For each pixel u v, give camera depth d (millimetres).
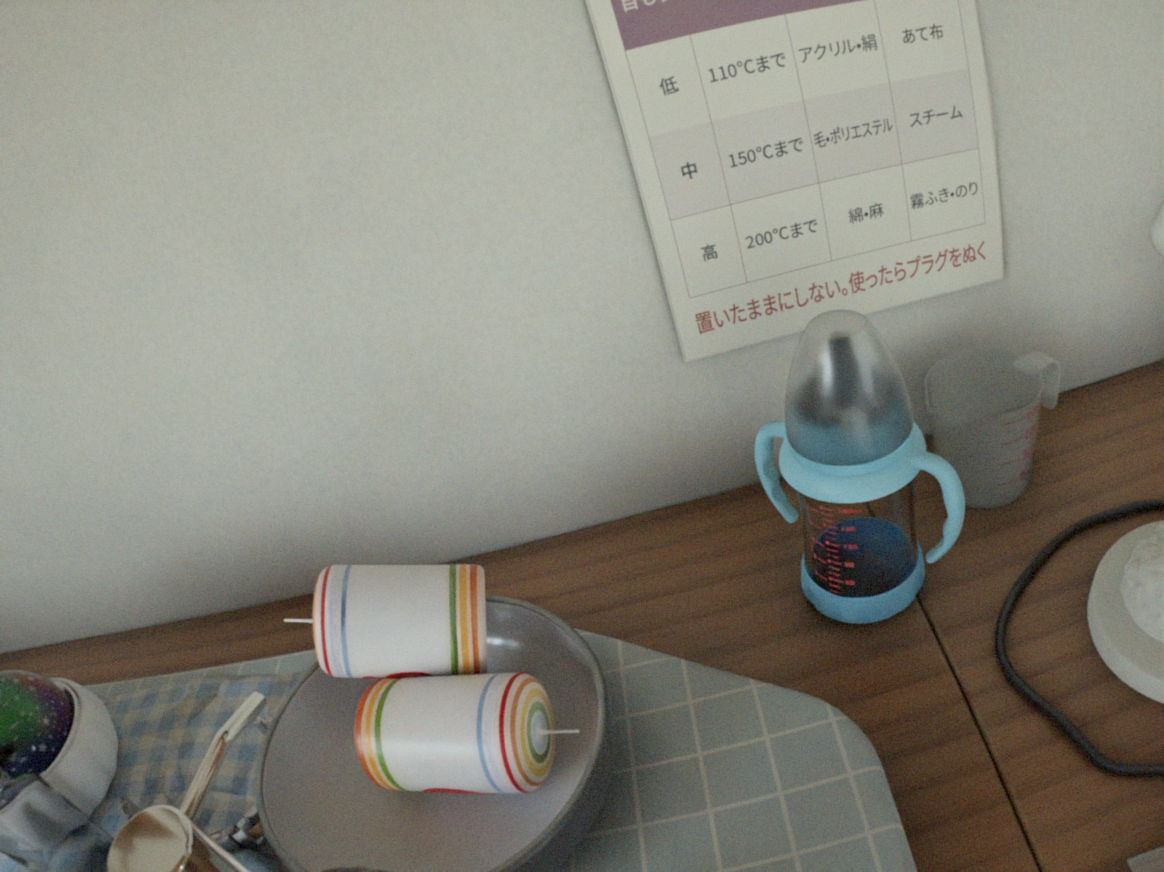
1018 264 448
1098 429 457
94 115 363
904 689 356
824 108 391
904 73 381
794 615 418
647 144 398
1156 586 306
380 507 515
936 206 422
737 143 400
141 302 426
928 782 310
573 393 478
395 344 454
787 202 418
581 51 374
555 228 424
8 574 535
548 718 331
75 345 436
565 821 272
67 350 437
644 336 461
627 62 375
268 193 400
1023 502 430
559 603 477
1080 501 414
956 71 380
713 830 293
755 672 394
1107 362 491
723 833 291
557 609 473
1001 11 364
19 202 382
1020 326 472
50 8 328
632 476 514
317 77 370
